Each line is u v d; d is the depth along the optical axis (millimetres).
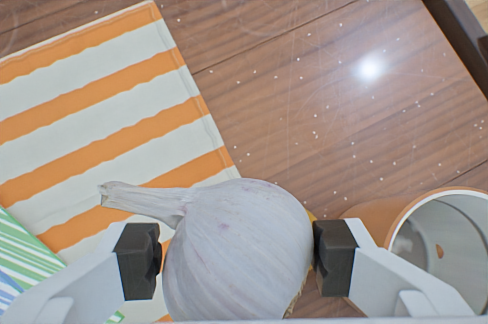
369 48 285
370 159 266
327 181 261
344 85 277
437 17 638
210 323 62
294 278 93
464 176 268
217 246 91
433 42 289
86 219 244
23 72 263
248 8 286
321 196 258
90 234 243
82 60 268
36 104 259
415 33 290
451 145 272
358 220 107
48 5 276
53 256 236
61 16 275
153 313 235
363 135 270
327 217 255
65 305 75
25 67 264
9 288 230
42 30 271
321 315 242
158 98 265
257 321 63
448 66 286
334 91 276
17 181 247
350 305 229
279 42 281
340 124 270
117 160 254
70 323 75
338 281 99
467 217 193
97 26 274
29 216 242
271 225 96
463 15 603
